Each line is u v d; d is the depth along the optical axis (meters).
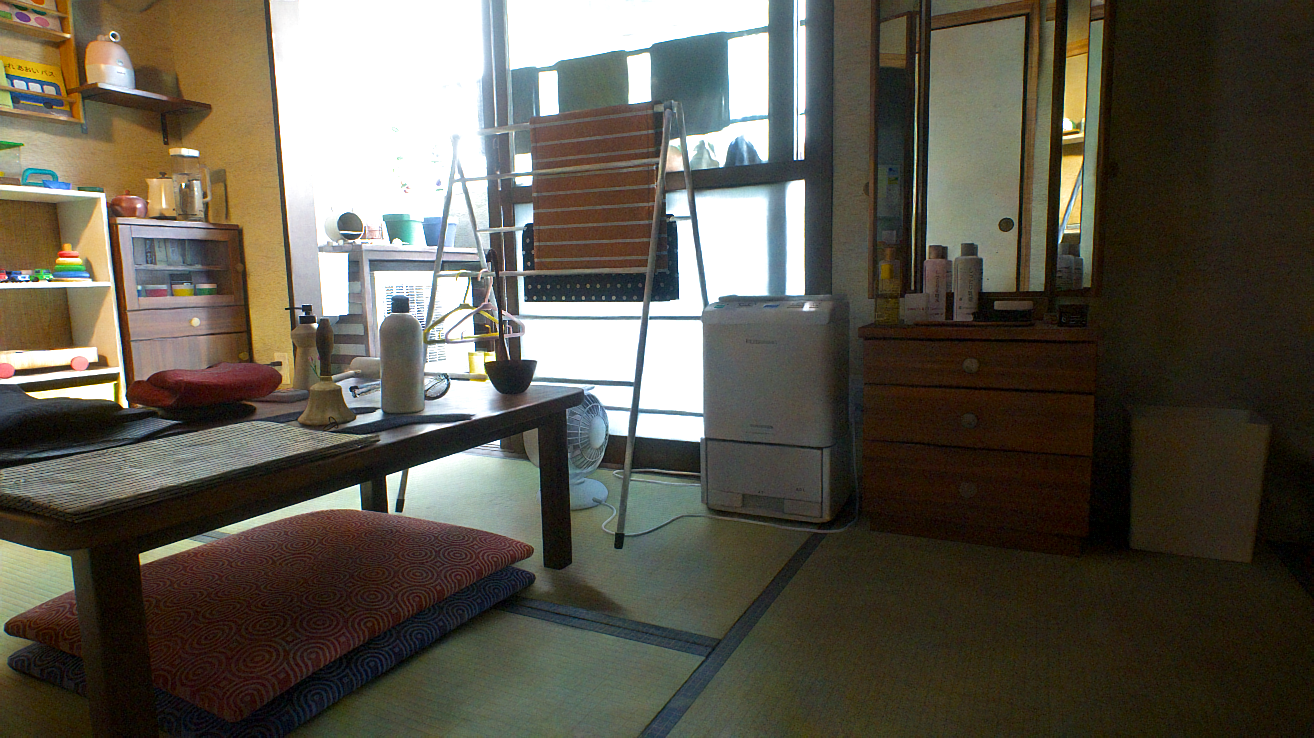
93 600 0.728
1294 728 0.902
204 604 1.046
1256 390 1.500
